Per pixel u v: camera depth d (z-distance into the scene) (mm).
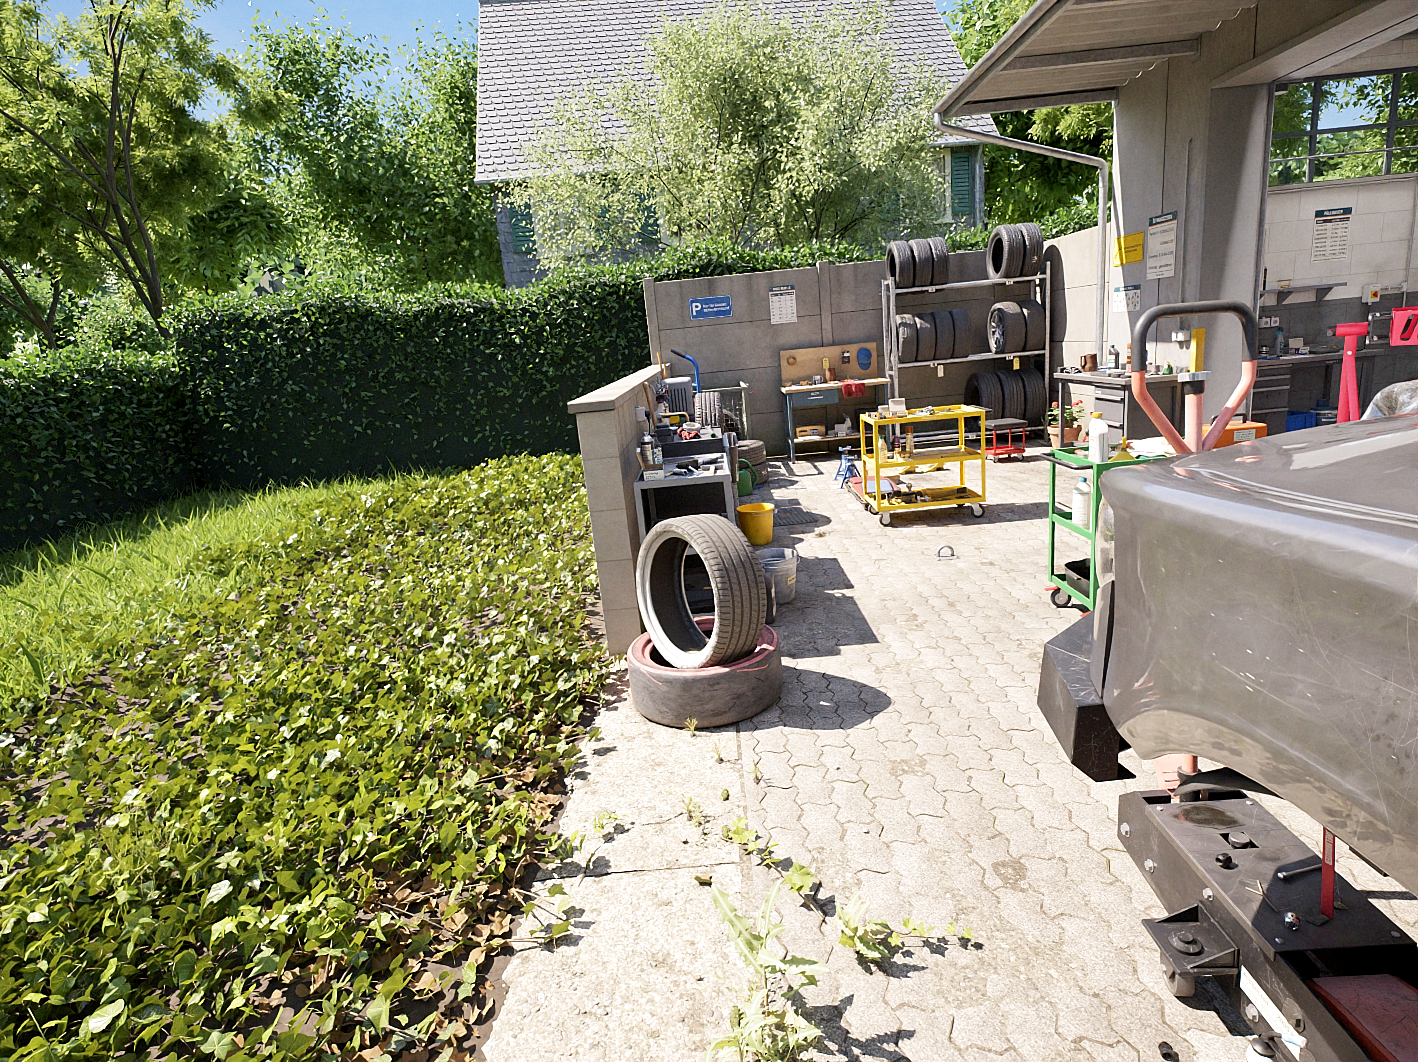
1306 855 1654
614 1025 1721
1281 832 1731
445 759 2781
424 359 10335
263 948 2022
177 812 2779
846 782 2555
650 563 3300
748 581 2950
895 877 2096
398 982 1827
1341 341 7002
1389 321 6963
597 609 4528
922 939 1877
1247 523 838
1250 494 903
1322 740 709
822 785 2550
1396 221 6757
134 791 2818
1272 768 769
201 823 2746
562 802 2688
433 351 10366
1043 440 8768
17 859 2496
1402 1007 1326
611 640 3810
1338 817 691
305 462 10461
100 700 3754
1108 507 3375
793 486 7570
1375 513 767
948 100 6457
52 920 2188
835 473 8029
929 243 8320
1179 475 1066
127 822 2499
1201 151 5765
